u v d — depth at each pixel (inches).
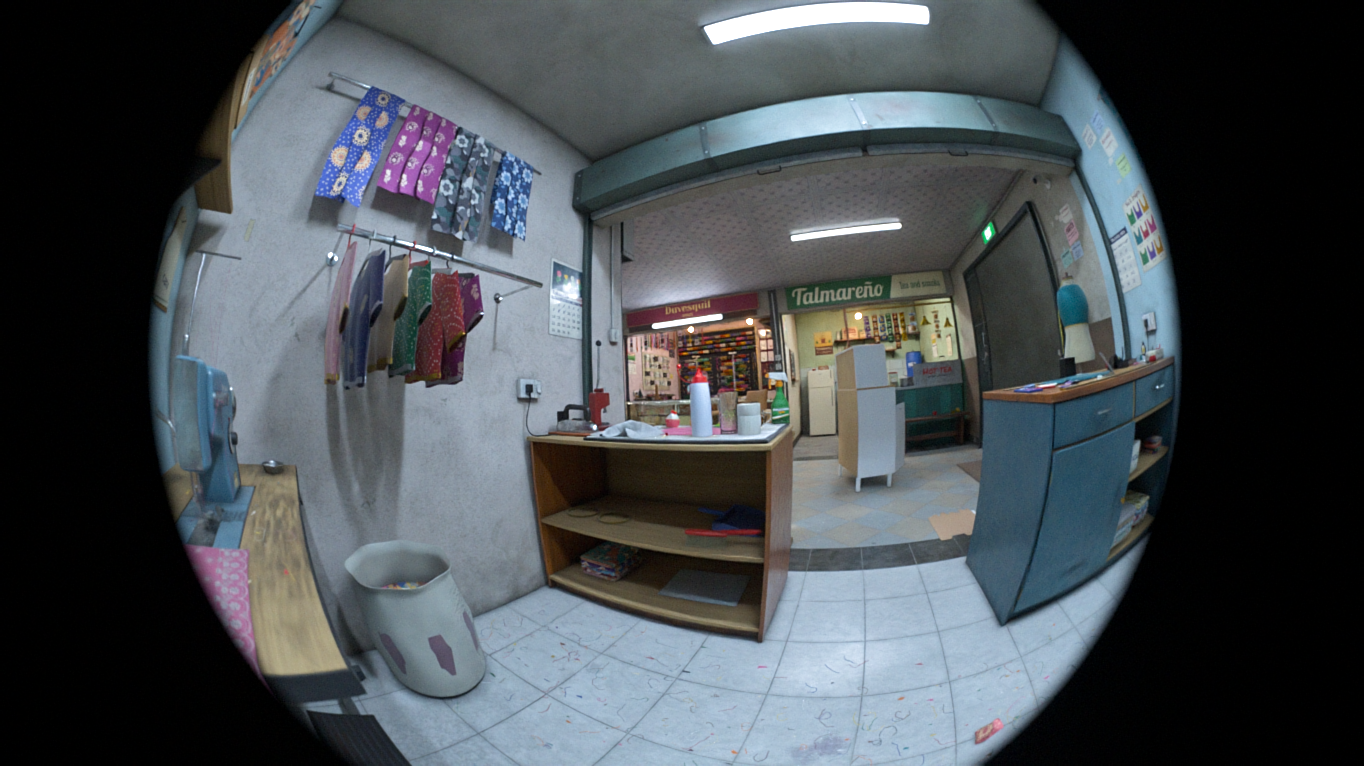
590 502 68.51
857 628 33.50
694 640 38.94
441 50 33.90
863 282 167.00
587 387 76.25
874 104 43.72
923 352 220.59
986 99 29.74
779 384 57.25
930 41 28.04
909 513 70.89
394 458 35.57
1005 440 32.01
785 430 51.49
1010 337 106.81
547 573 55.20
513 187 54.27
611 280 87.99
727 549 42.68
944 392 142.12
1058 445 18.50
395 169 32.54
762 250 138.96
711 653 35.26
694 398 47.29
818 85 52.79
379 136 28.43
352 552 25.28
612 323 86.69
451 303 29.80
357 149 25.63
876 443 99.93
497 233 55.81
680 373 313.43
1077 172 20.62
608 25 39.23
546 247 67.59
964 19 16.46
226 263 11.03
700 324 216.64
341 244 28.94
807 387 273.36
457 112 43.89
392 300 25.15
